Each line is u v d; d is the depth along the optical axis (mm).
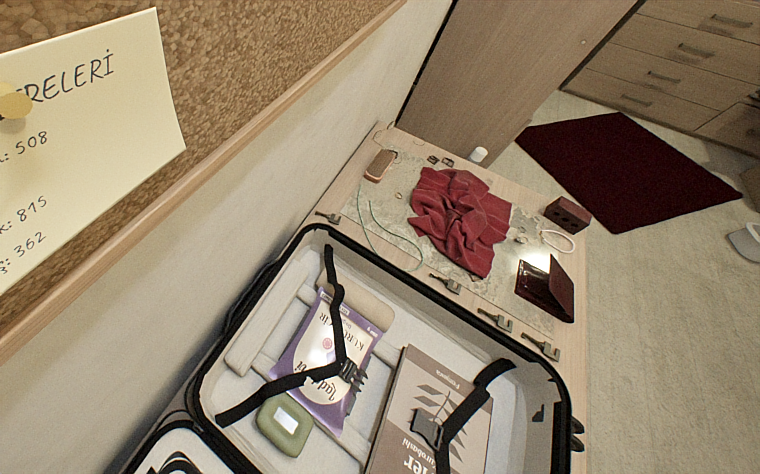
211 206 299
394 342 592
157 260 262
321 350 527
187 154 204
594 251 1580
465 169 917
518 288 682
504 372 559
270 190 430
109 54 124
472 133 1738
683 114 2227
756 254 1585
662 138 2249
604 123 2283
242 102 230
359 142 942
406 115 1911
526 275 699
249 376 539
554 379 486
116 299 238
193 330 444
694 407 1164
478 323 533
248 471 392
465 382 516
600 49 2274
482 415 489
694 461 1060
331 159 696
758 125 2054
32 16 98
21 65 101
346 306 598
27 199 123
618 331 1327
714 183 1948
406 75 1127
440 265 707
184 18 148
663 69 2149
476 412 491
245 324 549
